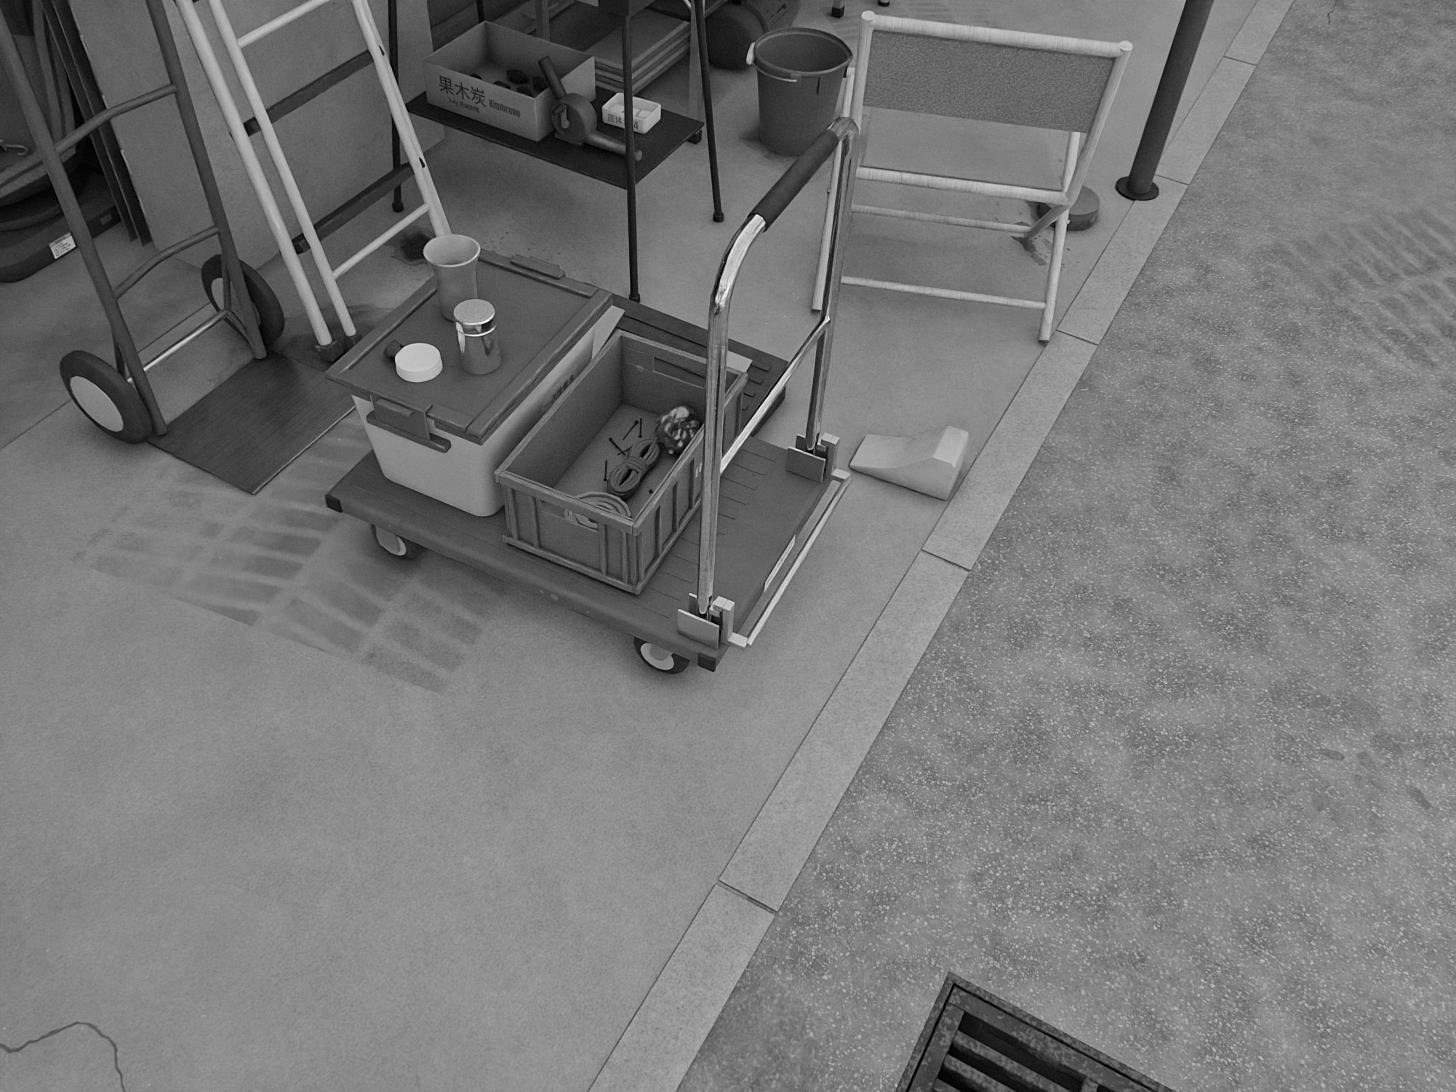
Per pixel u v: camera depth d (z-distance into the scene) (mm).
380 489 2087
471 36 2794
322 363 2543
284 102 2286
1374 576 2278
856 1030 1675
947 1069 1657
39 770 1883
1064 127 2264
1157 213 3058
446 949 1724
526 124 2650
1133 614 2190
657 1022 1667
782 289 2784
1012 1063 1657
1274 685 2099
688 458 1931
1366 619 2207
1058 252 2674
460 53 2783
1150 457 2466
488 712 1990
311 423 2413
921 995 1711
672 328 2515
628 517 1835
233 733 1943
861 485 2376
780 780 1927
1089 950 1766
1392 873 1870
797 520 2084
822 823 1880
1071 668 2103
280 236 2365
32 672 2002
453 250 1991
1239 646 2152
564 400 2003
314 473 2331
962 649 2120
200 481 2304
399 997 1677
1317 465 2473
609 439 2167
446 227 2737
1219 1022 1705
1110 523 2338
